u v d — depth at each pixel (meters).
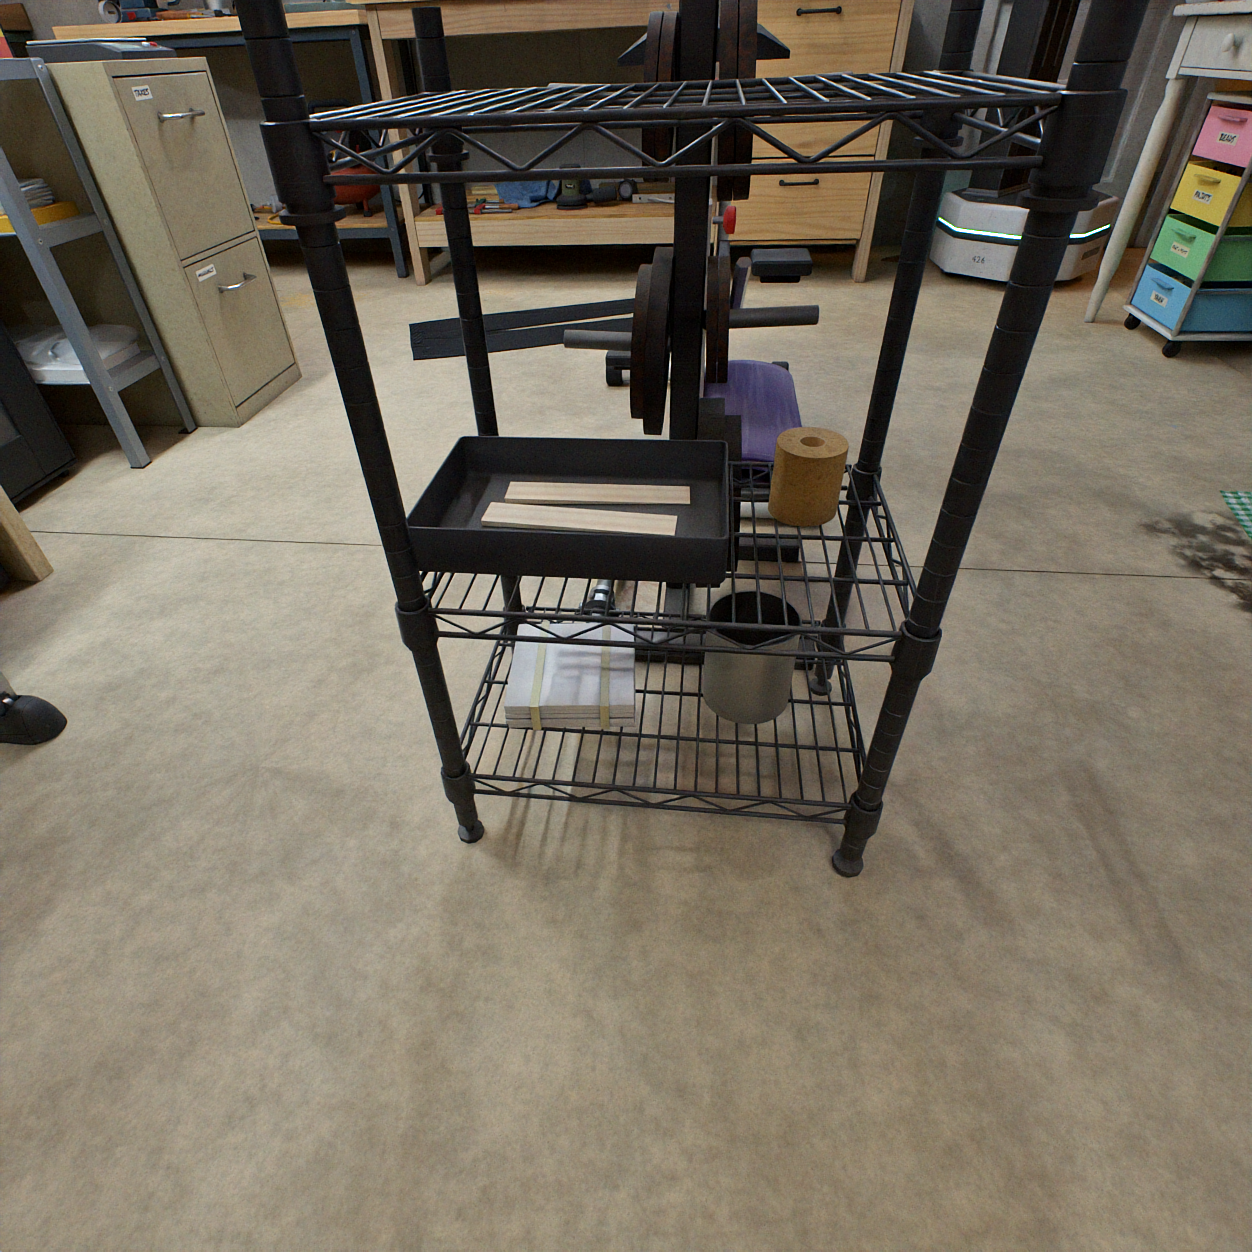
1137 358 1.999
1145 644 1.088
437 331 2.419
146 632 1.204
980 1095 0.638
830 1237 0.567
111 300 1.689
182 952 0.768
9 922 0.803
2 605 1.281
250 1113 0.649
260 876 0.836
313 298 2.831
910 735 0.965
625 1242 0.569
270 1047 0.691
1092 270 2.716
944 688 1.031
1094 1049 0.663
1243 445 1.574
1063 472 1.511
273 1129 0.638
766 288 2.695
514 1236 0.574
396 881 0.825
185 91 1.611
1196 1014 0.683
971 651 1.090
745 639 0.876
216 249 1.738
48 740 1.017
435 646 0.675
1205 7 1.705
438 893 0.811
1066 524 1.355
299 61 3.008
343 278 0.474
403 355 2.256
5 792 0.948
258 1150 0.626
